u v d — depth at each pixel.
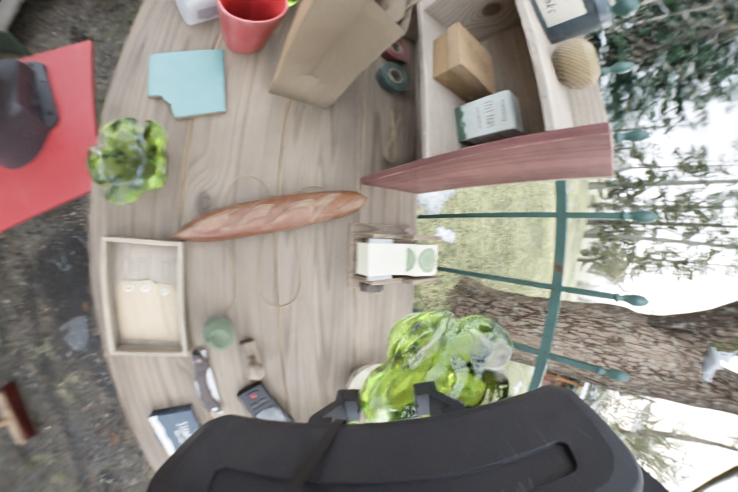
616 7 0.240
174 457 0.055
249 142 0.319
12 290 0.334
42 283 0.438
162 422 0.226
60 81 0.156
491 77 0.299
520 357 1.447
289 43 0.216
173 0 0.185
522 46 0.276
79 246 0.560
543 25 0.177
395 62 0.455
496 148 0.216
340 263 0.432
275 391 0.366
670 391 0.592
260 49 0.297
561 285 0.485
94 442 0.504
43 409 0.362
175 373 0.263
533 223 3.212
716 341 0.443
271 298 0.362
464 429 0.081
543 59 0.158
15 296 0.343
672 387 0.585
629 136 0.316
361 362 0.474
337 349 0.439
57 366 0.454
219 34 0.251
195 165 0.274
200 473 0.054
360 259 0.396
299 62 0.255
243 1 0.221
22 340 0.349
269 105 0.327
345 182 0.425
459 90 0.317
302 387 0.398
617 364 0.832
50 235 0.463
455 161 0.271
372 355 0.490
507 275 2.492
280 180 0.356
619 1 0.225
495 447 0.066
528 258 3.146
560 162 0.210
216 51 0.249
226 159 0.301
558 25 0.166
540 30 0.173
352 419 0.129
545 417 0.072
